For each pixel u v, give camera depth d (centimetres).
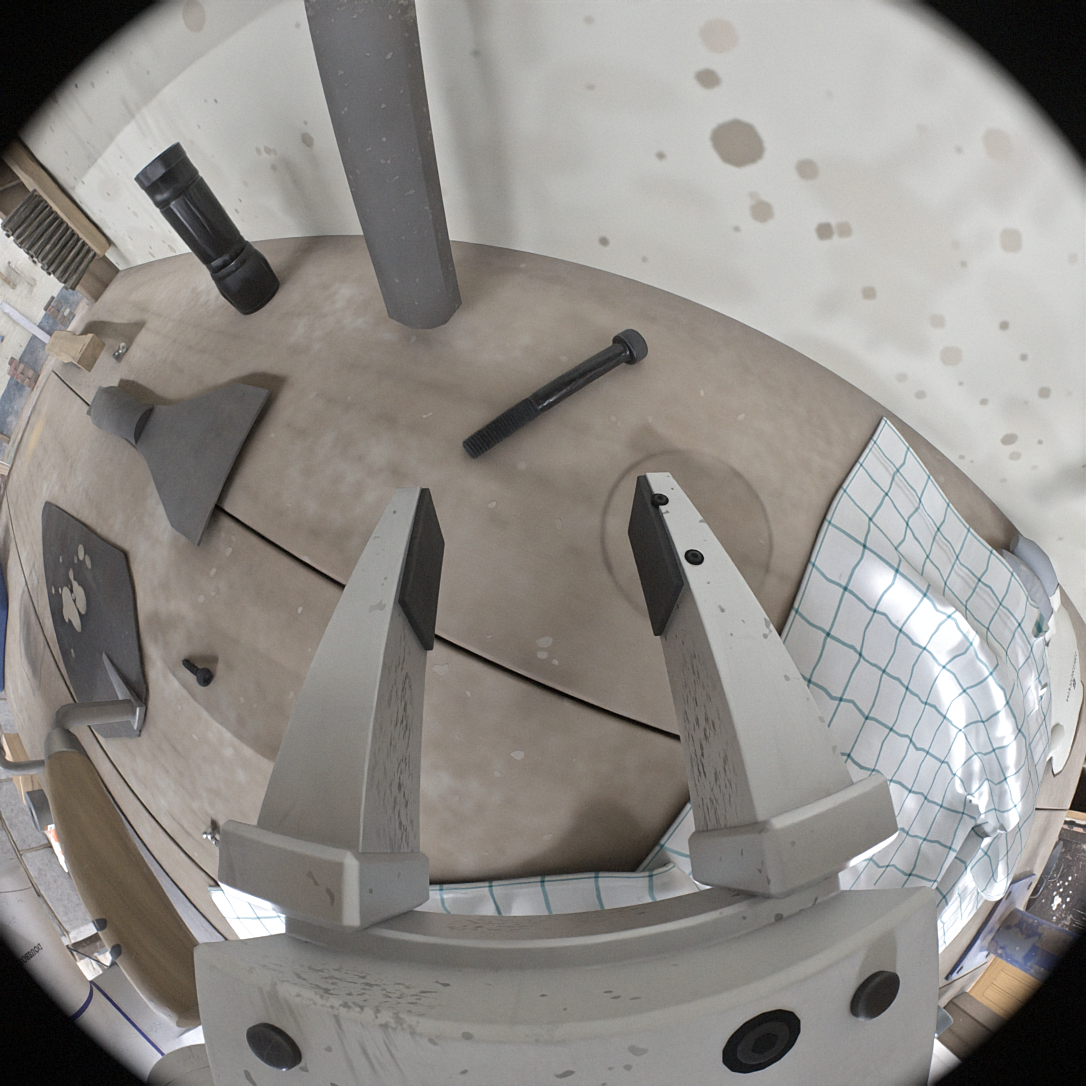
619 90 6.5
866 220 6.8
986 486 12.1
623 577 12.5
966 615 10.5
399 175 7.2
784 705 5.1
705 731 6.0
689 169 8.7
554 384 12.9
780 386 13.8
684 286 14.3
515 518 13.0
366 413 14.1
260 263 14.0
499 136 9.5
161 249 19.1
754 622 6.2
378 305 15.4
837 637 11.5
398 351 14.7
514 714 11.8
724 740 5.2
